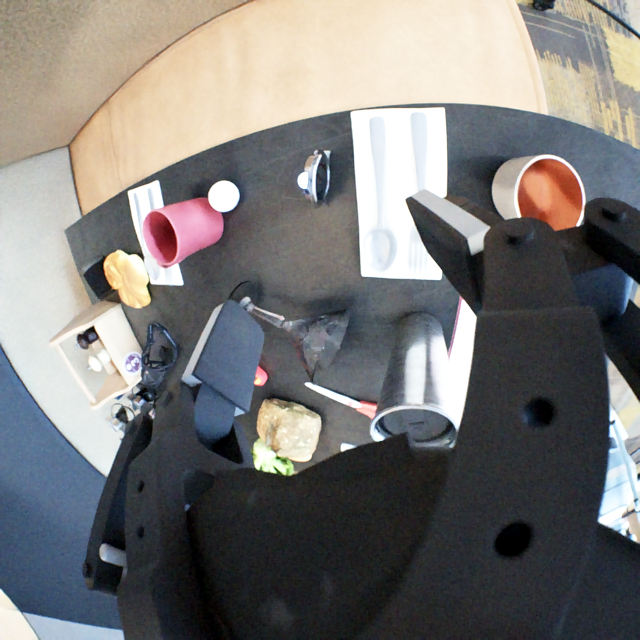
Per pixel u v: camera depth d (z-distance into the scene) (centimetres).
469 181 23.6
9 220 53.9
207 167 32.8
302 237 34.1
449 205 5.0
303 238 34.1
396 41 33.9
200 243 33.8
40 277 76.2
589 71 27.1
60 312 88.3
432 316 33.0
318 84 44.5
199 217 32.1
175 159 65.2
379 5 28.6
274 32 38.5
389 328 36.8
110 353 58.3
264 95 49.2
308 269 36.3
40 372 76.3
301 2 31.6
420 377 22.4
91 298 68.5
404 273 31.5
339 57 39.6
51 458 77.6
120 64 38.8
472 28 25.3
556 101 45.8
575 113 43.8
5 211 50.3
